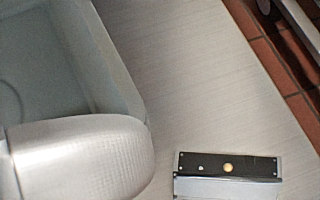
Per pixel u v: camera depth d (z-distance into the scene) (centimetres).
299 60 104.5
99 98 60.7
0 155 10.8
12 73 68.7
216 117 67.7
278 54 105.6
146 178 12.3
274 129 66.2
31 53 70.5
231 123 67.0
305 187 61.5
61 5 66.3
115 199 11.8
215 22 76.8
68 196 11.2
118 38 76.1
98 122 11.9
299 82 101.5
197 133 66.5
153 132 67.0
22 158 10.9
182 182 57.2
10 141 11.2
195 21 77.1
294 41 107.3
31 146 11.1
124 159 11.8
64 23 68.2
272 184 55.7
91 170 11.4
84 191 11.4
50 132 11.5
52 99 66.0
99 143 11.5
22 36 72.3
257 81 70.5
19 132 11.6
